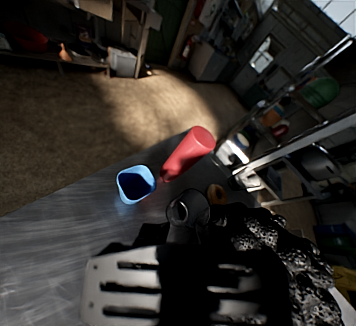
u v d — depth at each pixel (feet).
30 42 3.514
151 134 5.325
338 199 10.331
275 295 0.247
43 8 4.158
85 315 0.258
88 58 4.851
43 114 3.522
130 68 6.224
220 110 11.568
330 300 0.491
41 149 3.085
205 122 8.633
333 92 2.922
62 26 4.739
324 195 11.446
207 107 10.269
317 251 0.696
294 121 5.192
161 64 9.795
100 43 5.632
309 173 3.940
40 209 0.649
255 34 15.274
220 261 0.262
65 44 4.672
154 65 9.119
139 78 7.136
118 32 6.085
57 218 0.664
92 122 4.181
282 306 0.243
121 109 5.170
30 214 0.623
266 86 17.022
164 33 7.896
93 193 0.804
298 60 14.185
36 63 4.232
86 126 3.999
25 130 3.116
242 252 0.314
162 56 9.176
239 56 17.197
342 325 0.518
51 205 0.678
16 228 0.580
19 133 3.023
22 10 3.939
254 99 16.968
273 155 4.125
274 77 16.147
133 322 0.251
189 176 1.321
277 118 3.789
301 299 0.491
